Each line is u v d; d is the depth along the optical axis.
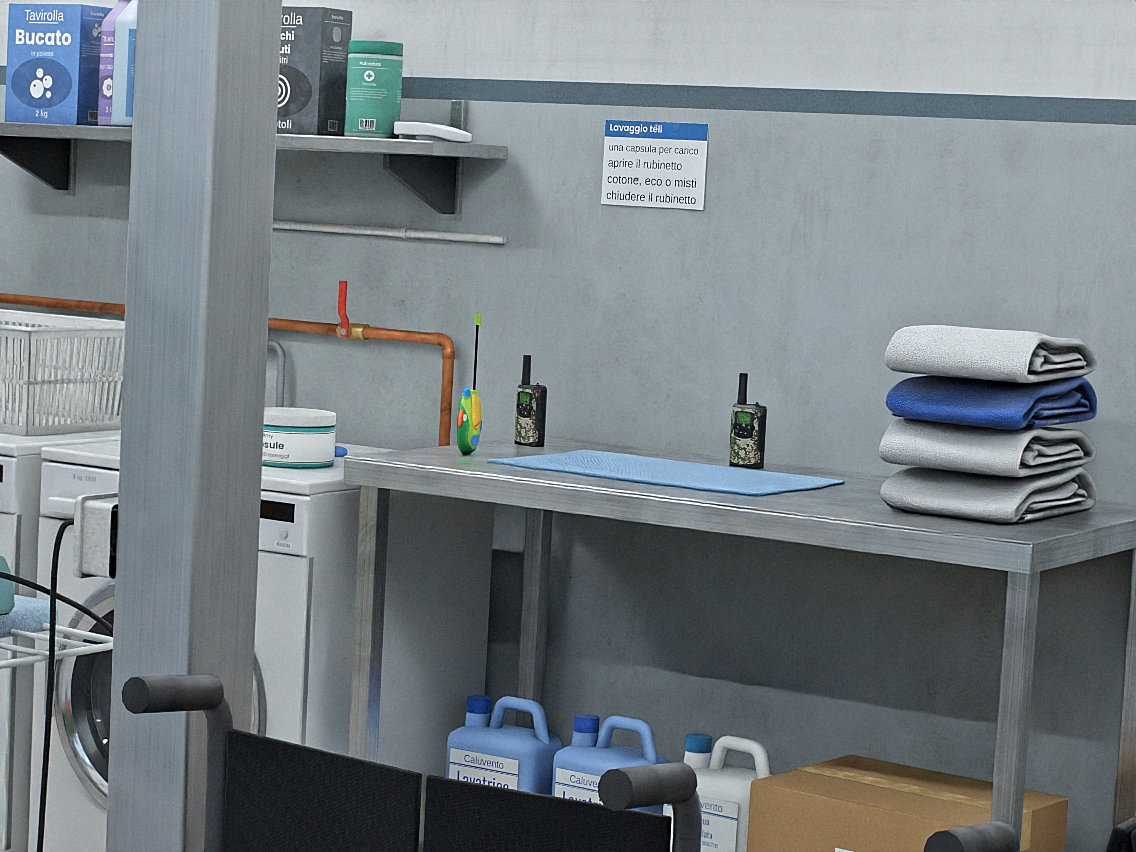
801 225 4.552
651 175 4.703
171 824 2.536
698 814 2.022
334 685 4.488
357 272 5.064
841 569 4.543
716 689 4.687
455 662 4.788
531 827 2.088
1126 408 4.254
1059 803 4.134
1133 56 4.219
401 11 4.980
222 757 2.268
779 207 4.573
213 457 2.515
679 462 4.471
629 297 4.743
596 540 4.805
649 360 4.727
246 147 2.513
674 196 4.680
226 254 2.503
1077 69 4.270
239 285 2.523
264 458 4.574
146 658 2.543
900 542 3.819
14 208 5.535
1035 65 4.309
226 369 2.519
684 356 4.688
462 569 4.778
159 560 2.528
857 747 4.543
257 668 4.468
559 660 4.861
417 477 4.272
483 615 4.850
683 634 4.717
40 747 4.735
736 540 4.650
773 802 4.138
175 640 2.522
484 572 4.839
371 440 5.066
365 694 4.390
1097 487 4.287
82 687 4.639
